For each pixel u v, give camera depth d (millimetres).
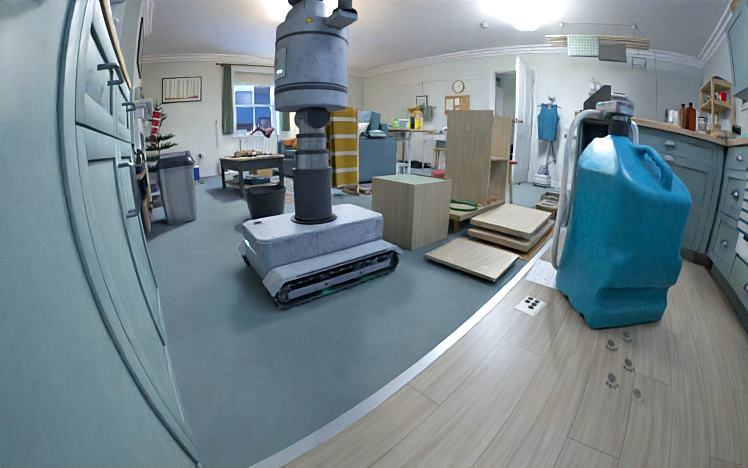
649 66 2418
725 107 1204
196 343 710
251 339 765
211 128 4706
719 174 905
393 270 1228
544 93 3874
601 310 739
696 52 1607
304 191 1057
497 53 4233
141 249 647
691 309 733
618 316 732
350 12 763
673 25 1436
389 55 5285
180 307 875
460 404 562
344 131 2500
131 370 218
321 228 1043
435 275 1201
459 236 1693
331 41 850
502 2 2506
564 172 964
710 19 880
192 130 4452
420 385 627
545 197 2512
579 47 2449
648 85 2540
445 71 5153
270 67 5144
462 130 1884
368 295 1042
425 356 726
